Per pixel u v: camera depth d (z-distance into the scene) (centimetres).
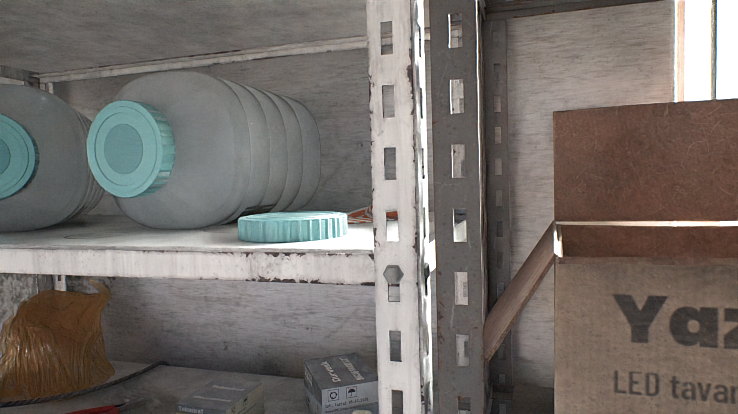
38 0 65.1
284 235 50.0
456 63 40.0
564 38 81.8
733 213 69.3
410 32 40.9
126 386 94.0
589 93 81.2
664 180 72.5
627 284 43.5
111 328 113.0
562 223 83.7
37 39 82.3
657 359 43.1
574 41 81.4
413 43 41.1
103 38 82.9
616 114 75.4
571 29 81.4
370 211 72.7
